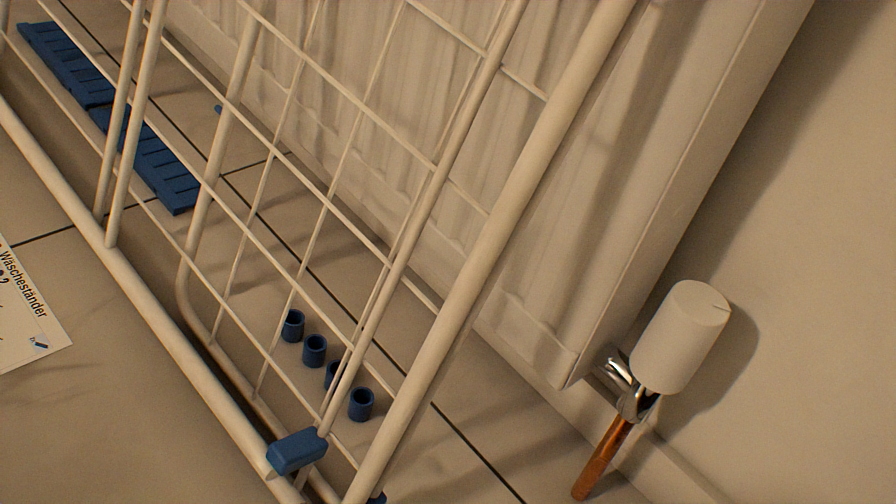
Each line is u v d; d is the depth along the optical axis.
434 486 0.655
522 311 0.581
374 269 0.825
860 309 0.491
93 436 0.630
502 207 0.427
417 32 0.558
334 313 0.771
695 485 0.636
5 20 0.892
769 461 0.586
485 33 0.515
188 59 1.040
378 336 0.760
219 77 1.015
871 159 0.453
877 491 0.527
